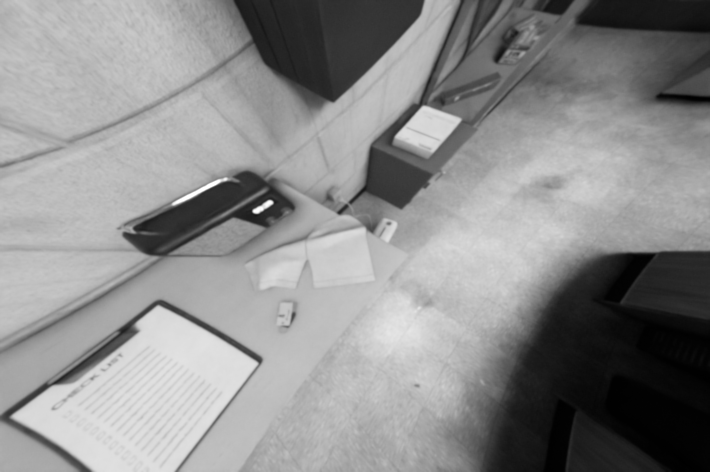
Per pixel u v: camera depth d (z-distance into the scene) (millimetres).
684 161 1345
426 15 556
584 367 1013
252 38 282
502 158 1407
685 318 893
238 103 312
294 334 362
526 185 1332
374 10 251
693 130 1406
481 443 934
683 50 1586
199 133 300
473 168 1388
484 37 1048
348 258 404
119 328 373
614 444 809
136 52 228
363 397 973
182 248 286
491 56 994
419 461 920
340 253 408
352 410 962
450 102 912
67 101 220
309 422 955
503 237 1217
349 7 224
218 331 366
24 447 340
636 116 1460
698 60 1474
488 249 1193
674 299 930
